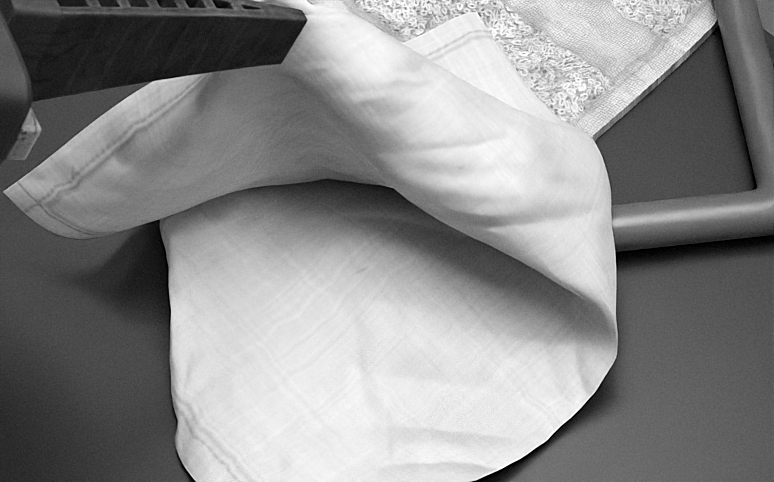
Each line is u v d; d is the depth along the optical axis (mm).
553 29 667
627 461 587
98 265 633
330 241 611
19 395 610
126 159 574
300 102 573
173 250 620
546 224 559
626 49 661
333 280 607
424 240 604
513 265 601
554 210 562
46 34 461
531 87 655
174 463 595
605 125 646
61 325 622
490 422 589
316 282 608
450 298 598
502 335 598
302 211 628
